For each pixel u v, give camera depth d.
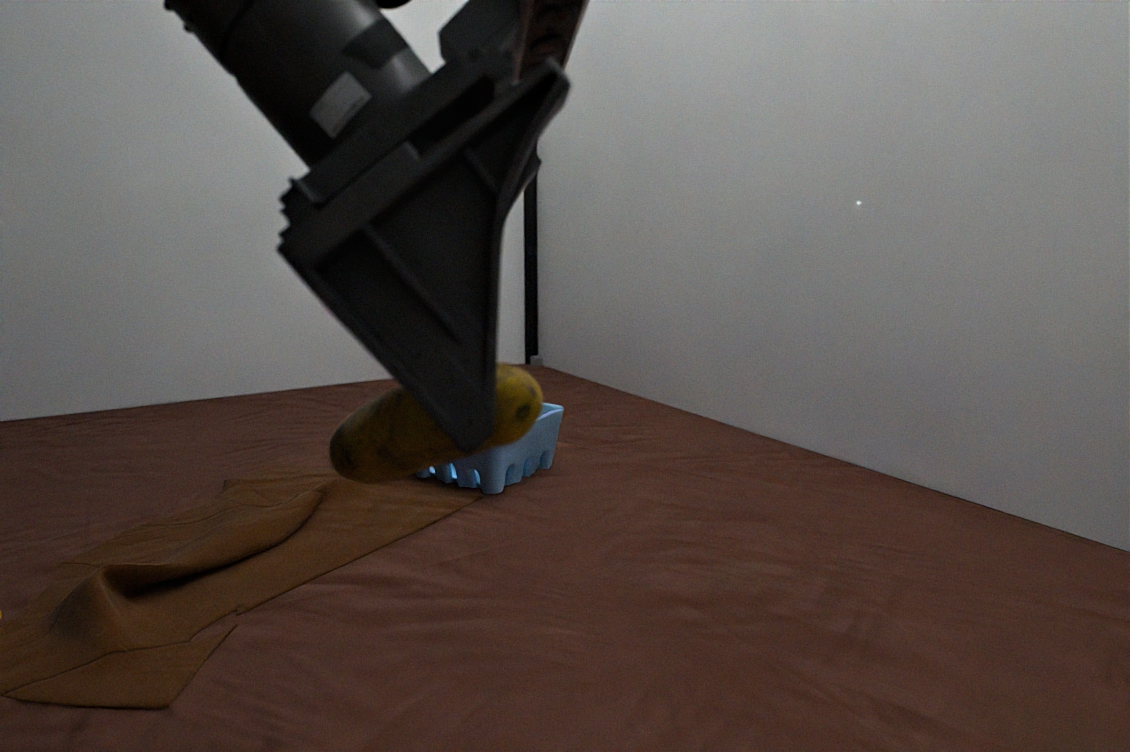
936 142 0.702
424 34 1.216
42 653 0.451
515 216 1.366
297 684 0.424
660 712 0.400
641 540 0.621
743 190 0.920
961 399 0.707
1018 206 0.645
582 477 0.777
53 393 1.023
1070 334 0.620
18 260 0.977
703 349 1.015
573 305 1.293
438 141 0.263
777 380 0.905
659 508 0.692
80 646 0.448
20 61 0.942
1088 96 0.591
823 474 0.788
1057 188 0.617
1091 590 0.537
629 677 0.431
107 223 1.023
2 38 0.929
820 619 0.496
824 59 0.799
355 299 0.223
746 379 0.950
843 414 0.826
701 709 0.403
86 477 0.775
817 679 0.430
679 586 0.541
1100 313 0.599
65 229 0.998
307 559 0.579
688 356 1.043
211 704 0.407
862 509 0.690
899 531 0.640
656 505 0.699
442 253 0.226
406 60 0.243
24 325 0.992
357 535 0.625
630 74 1.088
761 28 0.869
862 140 0.769
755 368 0.934
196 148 1.066
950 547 0.608
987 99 0.657
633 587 0.539
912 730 0.386
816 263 0.836
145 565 0.512
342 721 0.393
